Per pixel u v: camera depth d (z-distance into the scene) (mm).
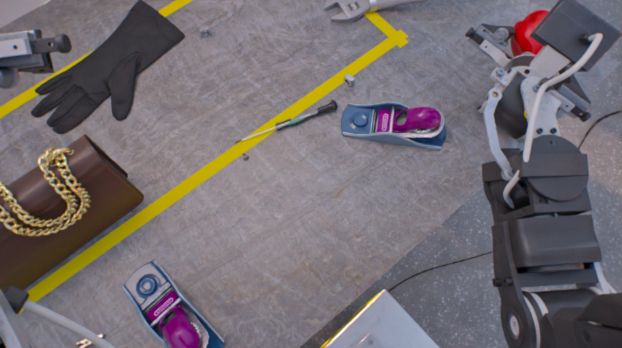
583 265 383
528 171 377
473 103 660
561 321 323
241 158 625
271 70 682
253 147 632
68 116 644
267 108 656
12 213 448
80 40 705
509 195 423
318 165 621
